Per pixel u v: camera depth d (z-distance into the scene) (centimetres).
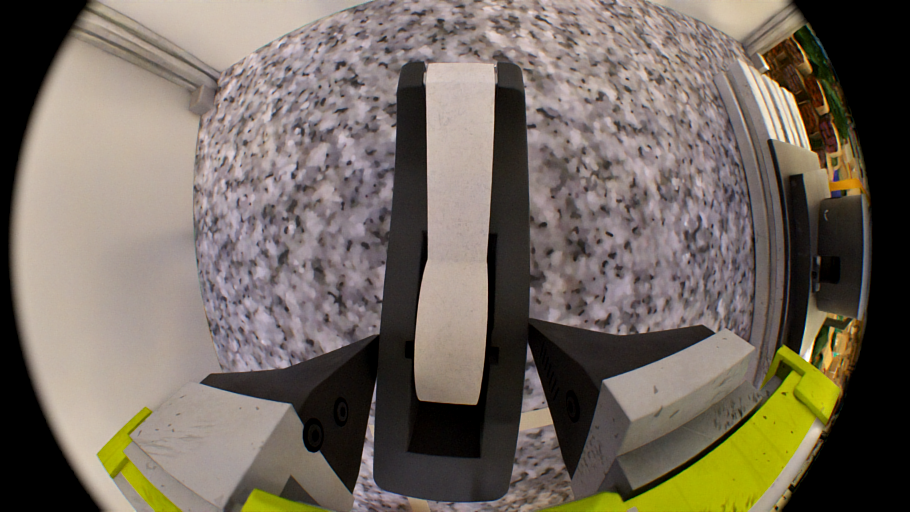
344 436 5.6
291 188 14.1
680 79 11.4
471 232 8.4
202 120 15.2
